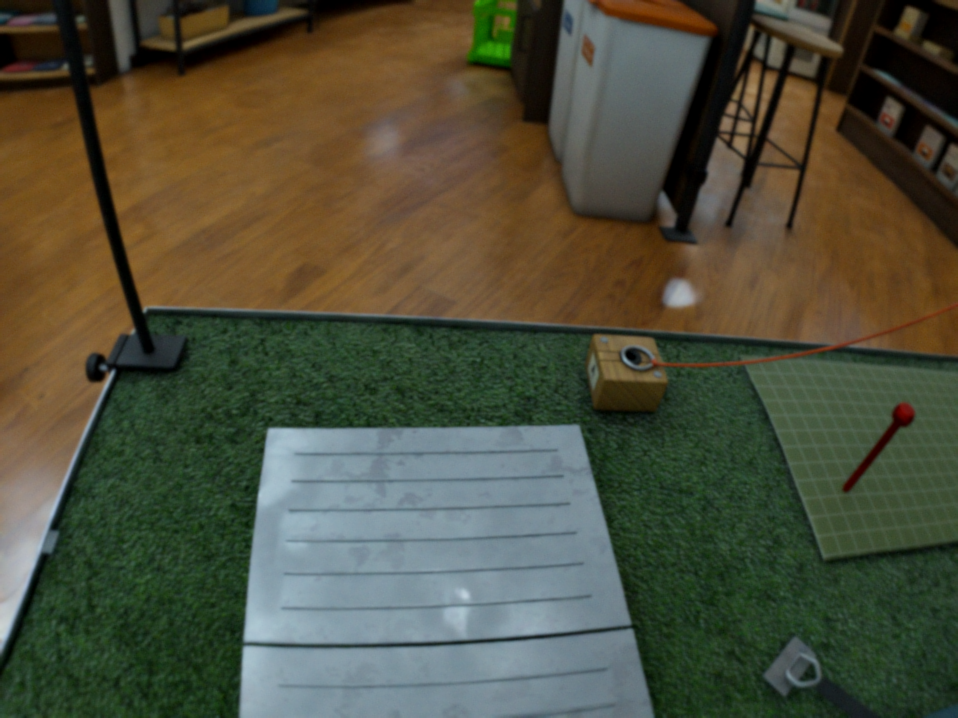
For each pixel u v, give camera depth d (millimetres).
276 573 316
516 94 2403
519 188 1783
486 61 2636
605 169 1598
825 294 1598
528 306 1379
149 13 2365
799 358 641
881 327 1526
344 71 2444
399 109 2152
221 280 1329
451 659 295
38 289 1240
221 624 373
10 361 1067
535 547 350
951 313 1661
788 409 579
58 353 1104
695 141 1529
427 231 1556
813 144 2577
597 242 1614
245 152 1804
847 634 411
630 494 496
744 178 1696
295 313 598
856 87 2654
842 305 1572
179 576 391
